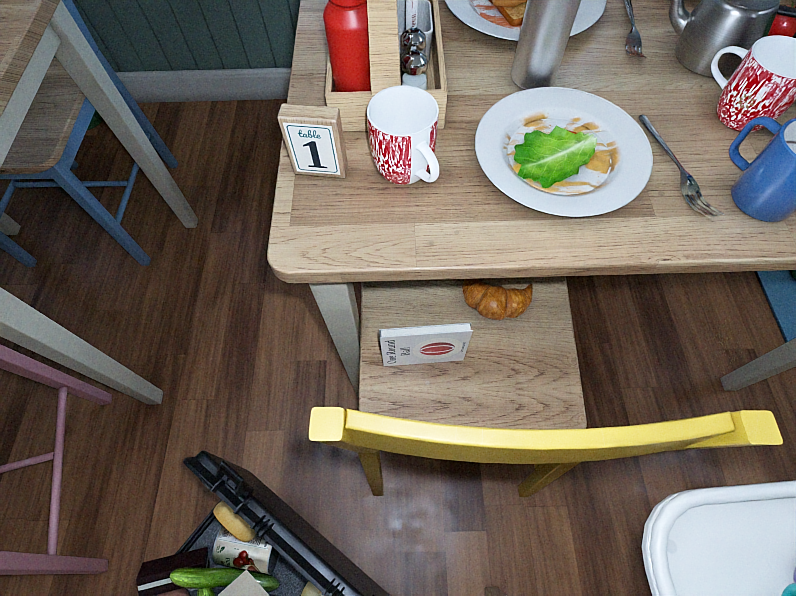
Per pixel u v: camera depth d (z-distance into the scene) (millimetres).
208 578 858
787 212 544
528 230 564
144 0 1446
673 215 572
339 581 661
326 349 1290
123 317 1343
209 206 1529
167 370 1266
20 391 1243
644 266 547
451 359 788
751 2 609
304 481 1130
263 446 1170
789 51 596
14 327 755
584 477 1128
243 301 1363
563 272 555
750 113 603
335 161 577
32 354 1292
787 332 1288
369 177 606
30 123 1079
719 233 559
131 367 1271
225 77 1678
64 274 1413
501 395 768
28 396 1236
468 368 791
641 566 1040
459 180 602
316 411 369
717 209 576
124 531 1084
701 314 1328
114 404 1224
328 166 587
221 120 1716
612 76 693
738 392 1221
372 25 511
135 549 1066
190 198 1546
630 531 1072
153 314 1346
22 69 750
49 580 1039
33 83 835
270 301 1362
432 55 709
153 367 1271
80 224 1500
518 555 1052
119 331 1322
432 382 780
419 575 1036
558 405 760
